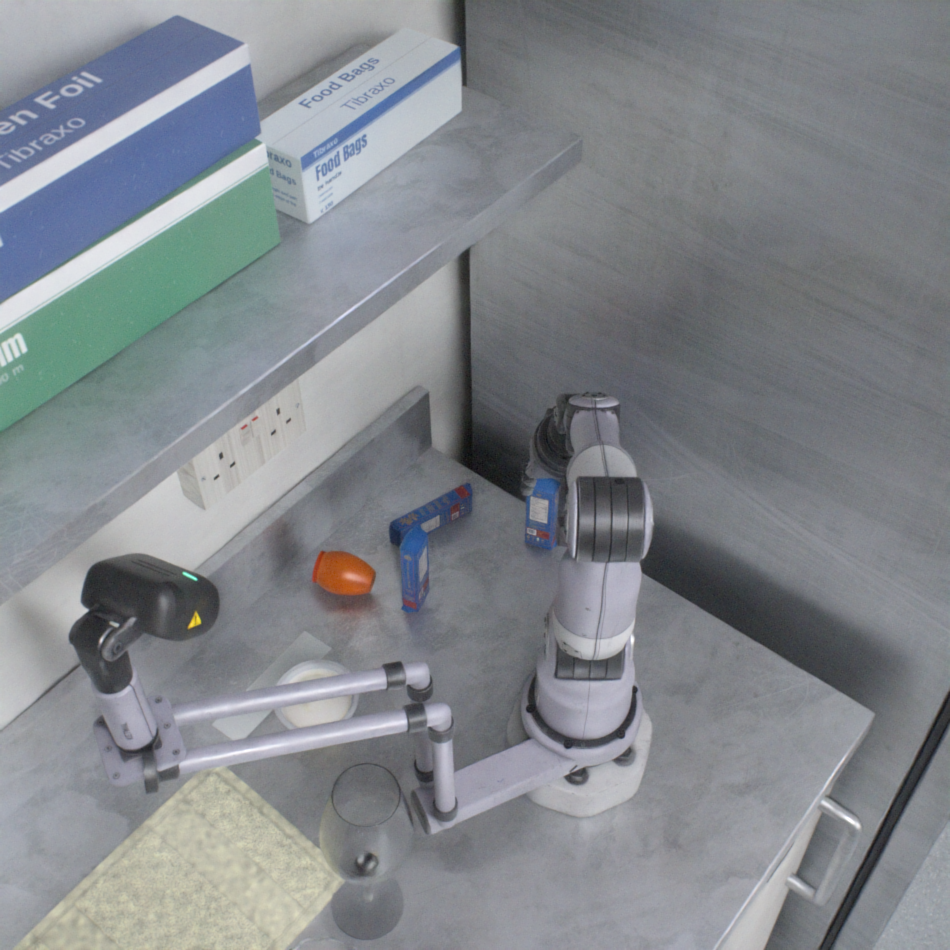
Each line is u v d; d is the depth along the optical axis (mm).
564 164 1026
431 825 1139
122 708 874
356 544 1476
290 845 1214
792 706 1317
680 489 1378
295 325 872
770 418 1219
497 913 1169
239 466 1252
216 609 889
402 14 1175
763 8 959
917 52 898
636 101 1094
